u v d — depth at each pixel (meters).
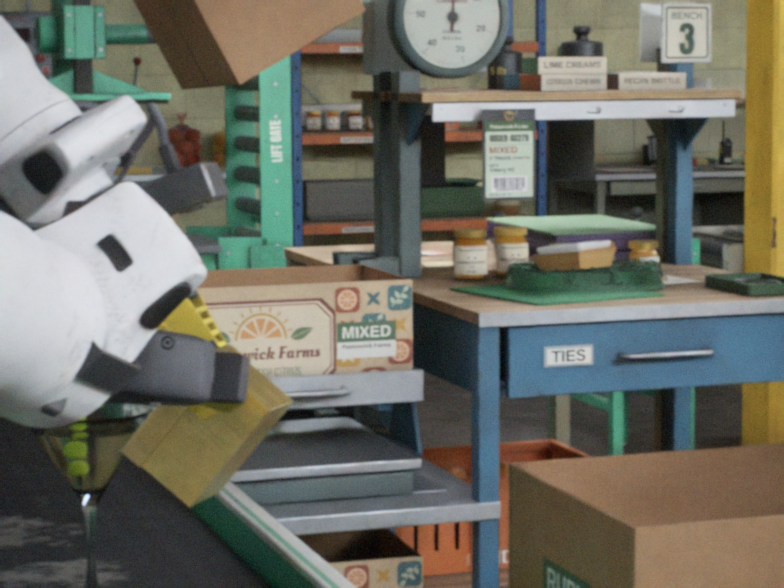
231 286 3.698
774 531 1.678
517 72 4.125
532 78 3.906
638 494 1.949
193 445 1.191
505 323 3.406
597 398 6.336
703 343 3.541
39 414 0.992
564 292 3.639
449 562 4.273
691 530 1.654
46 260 0.935
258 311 3.428
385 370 3.508
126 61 9.196
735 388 6.377
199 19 3.499
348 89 9.528
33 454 2.510
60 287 0.946
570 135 4.371
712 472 1.971
